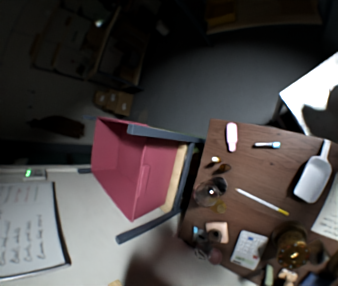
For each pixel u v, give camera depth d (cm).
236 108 104.9
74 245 34.0
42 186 57.3
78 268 26.0
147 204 56.1
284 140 29.2
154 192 58.2
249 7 69.7
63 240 33.8
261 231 30.2
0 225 21.9
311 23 38.4
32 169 66.9
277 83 78.9
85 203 60.9
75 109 181.7
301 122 35.8
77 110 184.6
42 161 112.0
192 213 49.0
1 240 17.7
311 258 16.2
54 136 164.6
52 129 149.0
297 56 63.5
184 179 64.6
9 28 66.9
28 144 119.8
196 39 135.4
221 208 40.2
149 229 51.3
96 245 38.0
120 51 209.3
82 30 147.0
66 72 154.3
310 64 56.8
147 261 37.1
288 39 65.9
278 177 29.6
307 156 24.0
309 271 15.1
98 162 95.8
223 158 42.6
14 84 101.7
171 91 160.1
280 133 30.1
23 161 94.2
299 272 17.3
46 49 119.8
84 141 205.3
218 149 44.1
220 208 40.5
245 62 97.1
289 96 39.0
